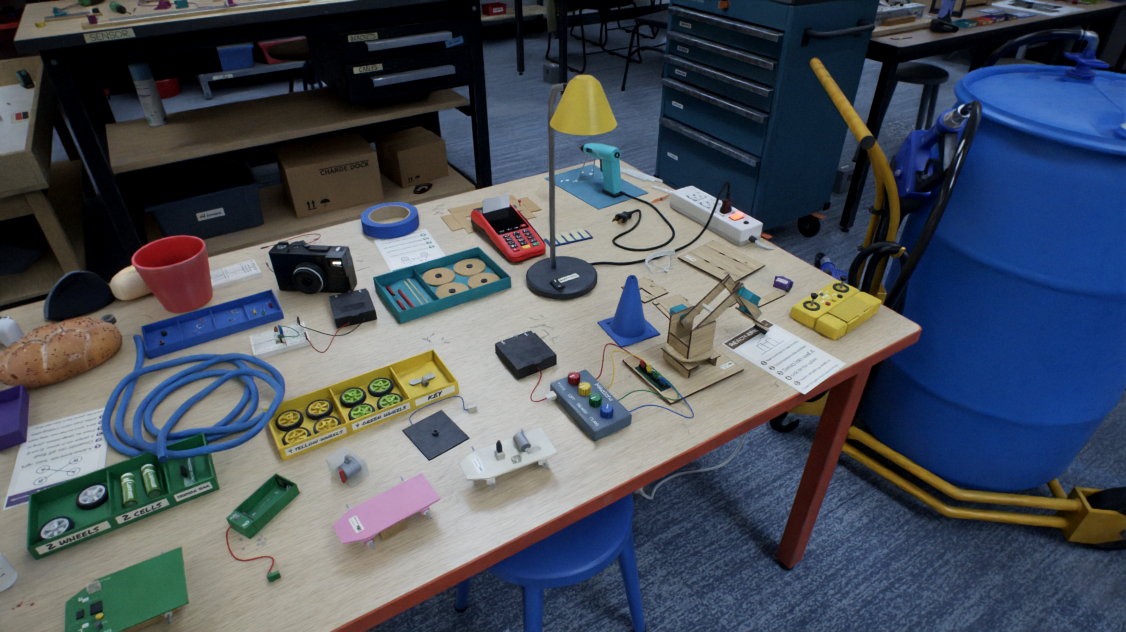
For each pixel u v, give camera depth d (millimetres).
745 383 922
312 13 1985
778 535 1495
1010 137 1132
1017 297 1201
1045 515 1443
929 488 1601
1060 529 1499
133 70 2163
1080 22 2860
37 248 2171
